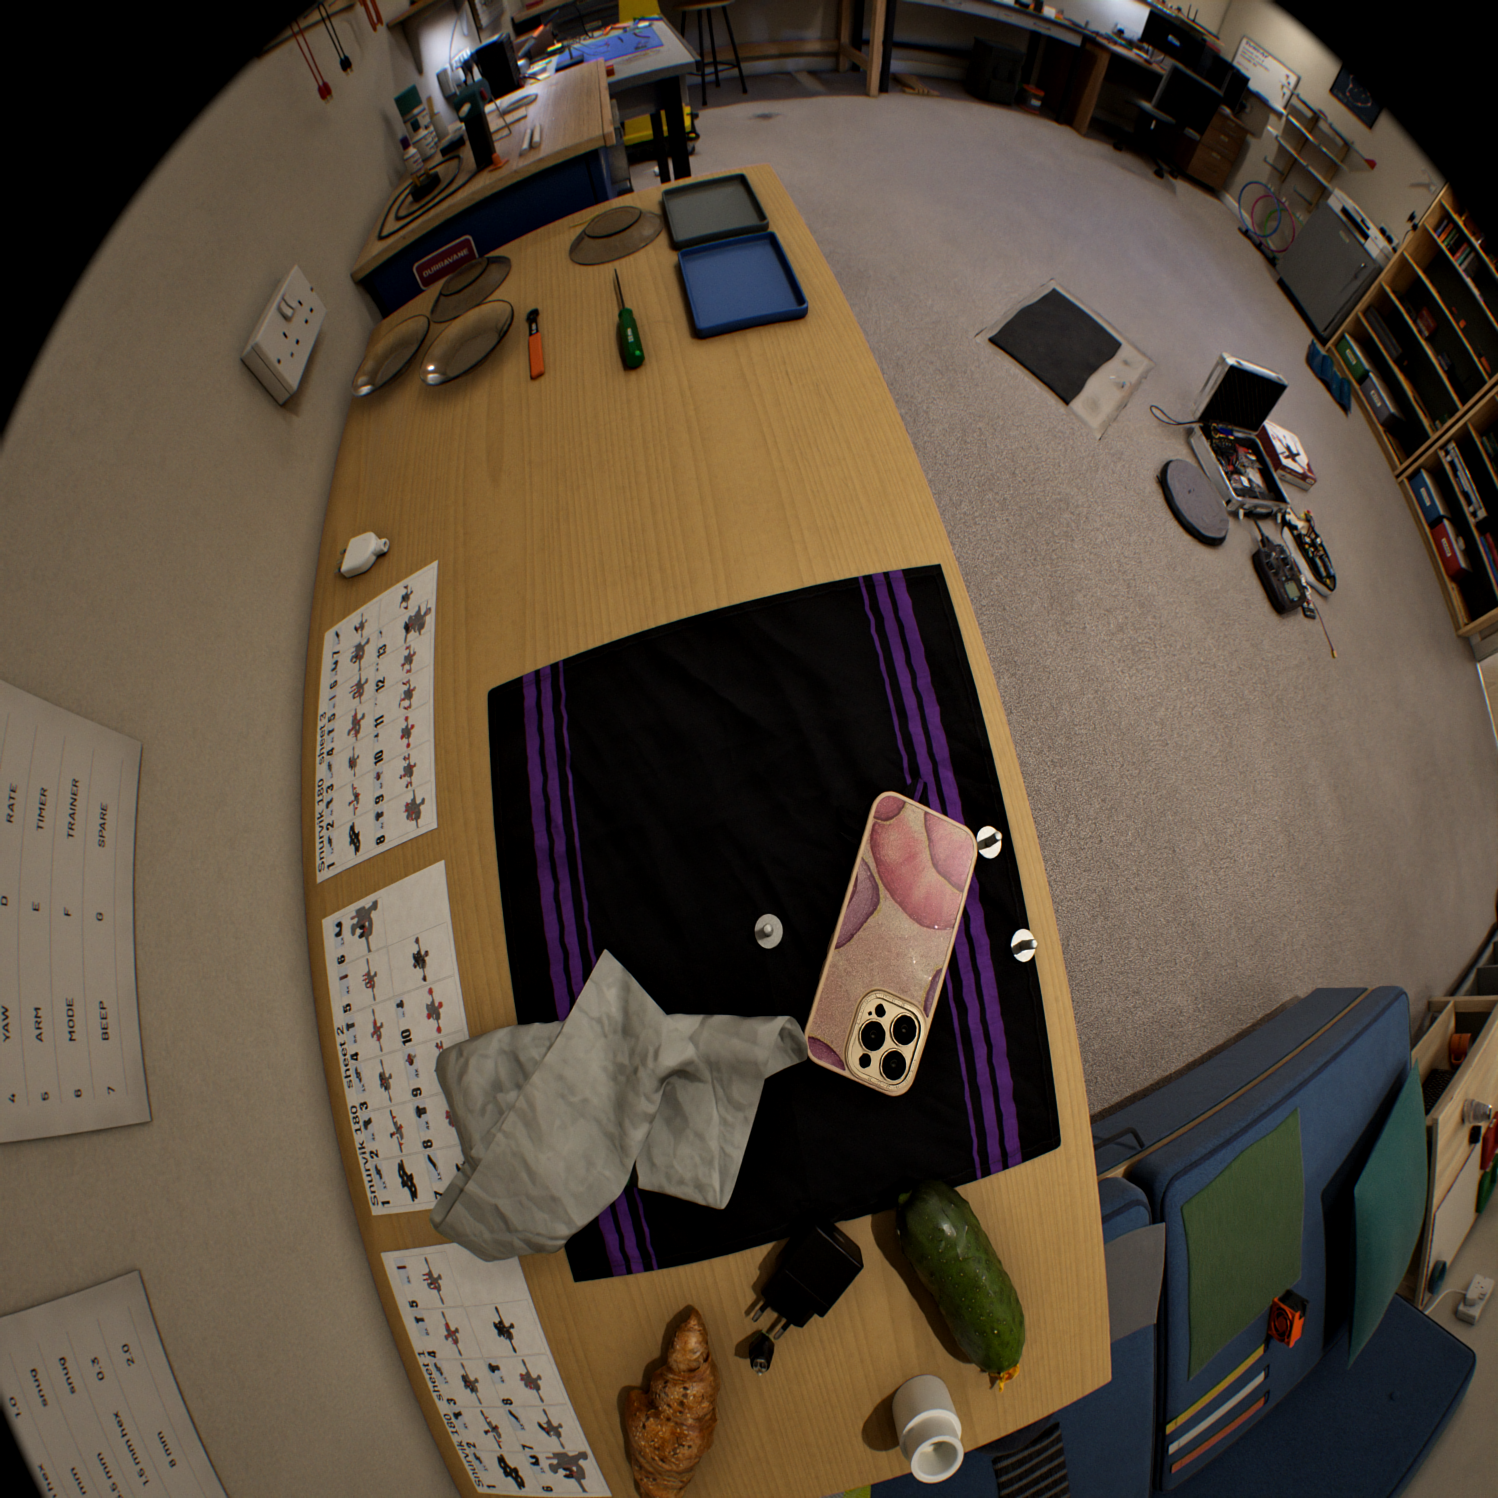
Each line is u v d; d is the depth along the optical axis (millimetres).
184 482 179
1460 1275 555
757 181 424
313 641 383
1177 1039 1110
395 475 394
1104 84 1162
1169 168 1447
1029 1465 642
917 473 388
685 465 388
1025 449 1205
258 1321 210
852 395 393
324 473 383
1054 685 1160
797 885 366
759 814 369
